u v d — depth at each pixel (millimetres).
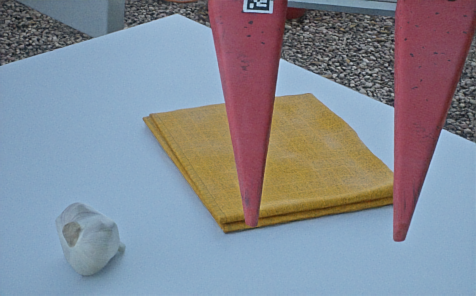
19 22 3667
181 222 1011
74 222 912
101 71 1310
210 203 1022
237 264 955
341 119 1202
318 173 1091
